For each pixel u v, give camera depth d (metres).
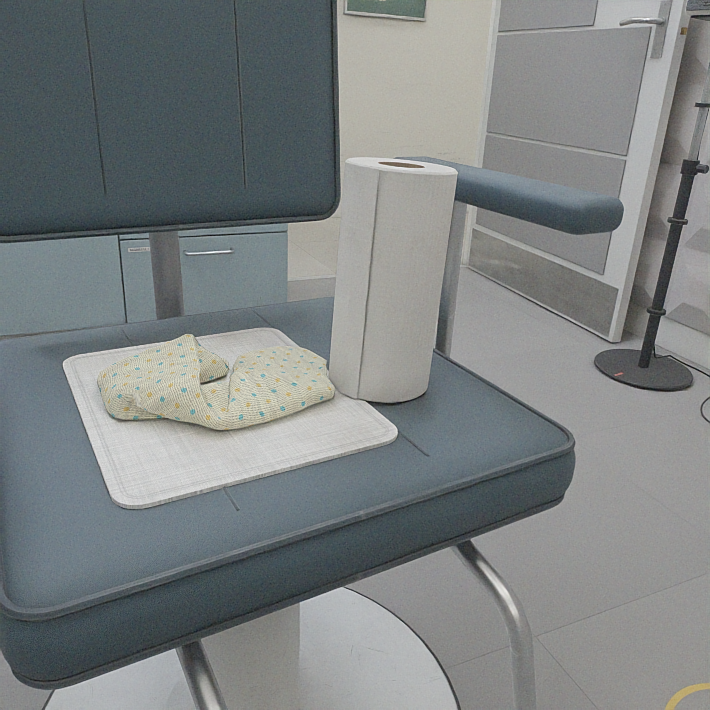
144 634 0.421
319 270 2.977
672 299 2.207
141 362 0.613
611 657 1.024
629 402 1.872
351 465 0.535
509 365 2.078
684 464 1.572
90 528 0.446
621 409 1.829
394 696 0.918
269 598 0.467
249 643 0.744
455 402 0.649
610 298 2.269
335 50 0.844
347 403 0.628
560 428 0.628
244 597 0.453
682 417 1.801
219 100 0.781
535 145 2.548
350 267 0.598
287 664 0.791
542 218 0.639
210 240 1.960
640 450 1.624
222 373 0.653
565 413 1.790
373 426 0.589
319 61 0.831
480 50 4.070
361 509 0.496
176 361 0.606
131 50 0.720
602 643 1.050
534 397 1.873
